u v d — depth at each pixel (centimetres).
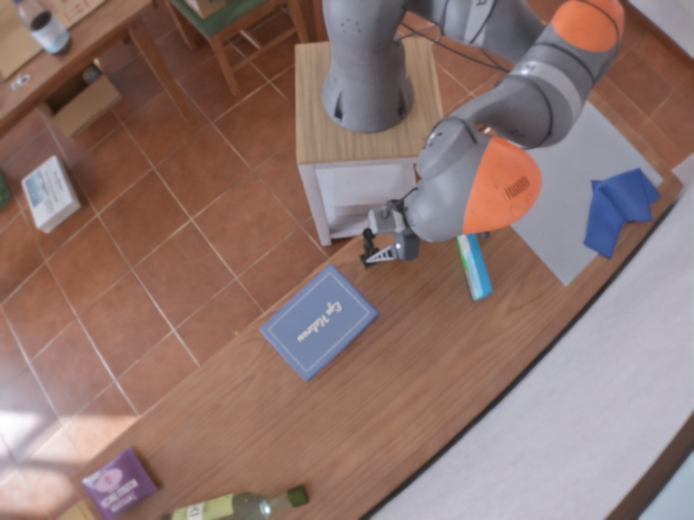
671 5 191.8
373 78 96.7
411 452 82.2
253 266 179.7
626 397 44.6
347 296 82.7
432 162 59.5
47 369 168.1
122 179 190.8
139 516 78.2
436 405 84.5
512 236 93.3
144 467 81.0
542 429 56.9
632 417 39.8
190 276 178.8
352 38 80.8
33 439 159.8
